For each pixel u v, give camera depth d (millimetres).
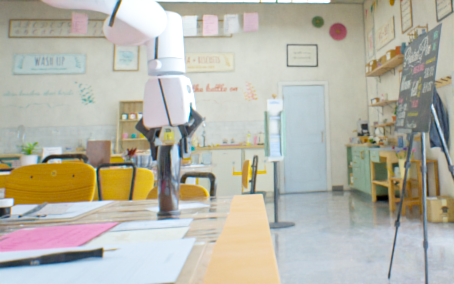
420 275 3308
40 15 9095
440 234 4709
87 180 1856
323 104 9666
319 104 9653
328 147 9523
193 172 1584
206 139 9192
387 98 7854
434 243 4311
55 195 1880
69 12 9186
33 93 8853
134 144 8964
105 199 2797
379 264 3646
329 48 9870
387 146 7081
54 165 1916
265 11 9787
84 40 9146
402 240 4493
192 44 9450
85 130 8882
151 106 1032
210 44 9505
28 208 1170
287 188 9290
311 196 8574
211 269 541
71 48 9086
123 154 3520
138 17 937
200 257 590
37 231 844
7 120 8712
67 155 1965
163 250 623
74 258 574
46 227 886
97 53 9144
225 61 9477
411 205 6417
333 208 6883
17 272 535
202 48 9468
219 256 604
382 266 3584
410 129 2769
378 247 4233
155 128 1035
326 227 5343
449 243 4288
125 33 975
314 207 7069
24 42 8973
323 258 3903
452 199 5431
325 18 9961
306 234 4972
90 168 1866
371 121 9554
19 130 8709
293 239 4734
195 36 9463
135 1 935
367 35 9742
